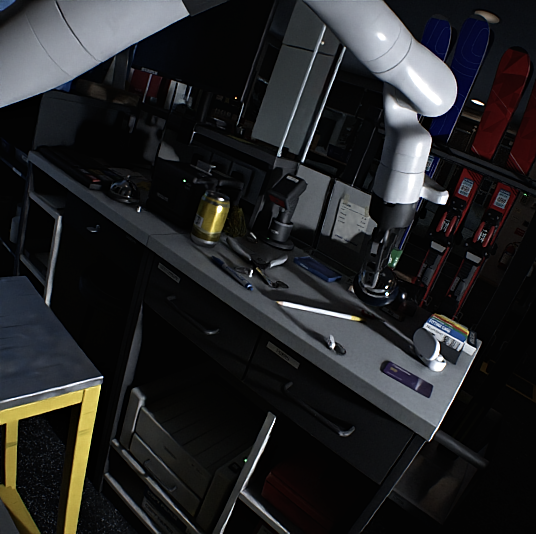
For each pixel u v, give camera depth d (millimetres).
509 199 1359
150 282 900
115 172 1250
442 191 627
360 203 1074
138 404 997
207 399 1114
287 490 773
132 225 900
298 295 847
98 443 1223
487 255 1385
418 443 591
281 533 764
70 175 1071
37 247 1320
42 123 1161
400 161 591
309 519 749
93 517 1064
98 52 355
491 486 1762
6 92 351
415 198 627
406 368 705
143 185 1224
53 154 1143
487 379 1499
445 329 819
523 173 1317
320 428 688
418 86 501
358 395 643
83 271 1156
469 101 5850
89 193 988
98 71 1648
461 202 1450
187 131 1258
